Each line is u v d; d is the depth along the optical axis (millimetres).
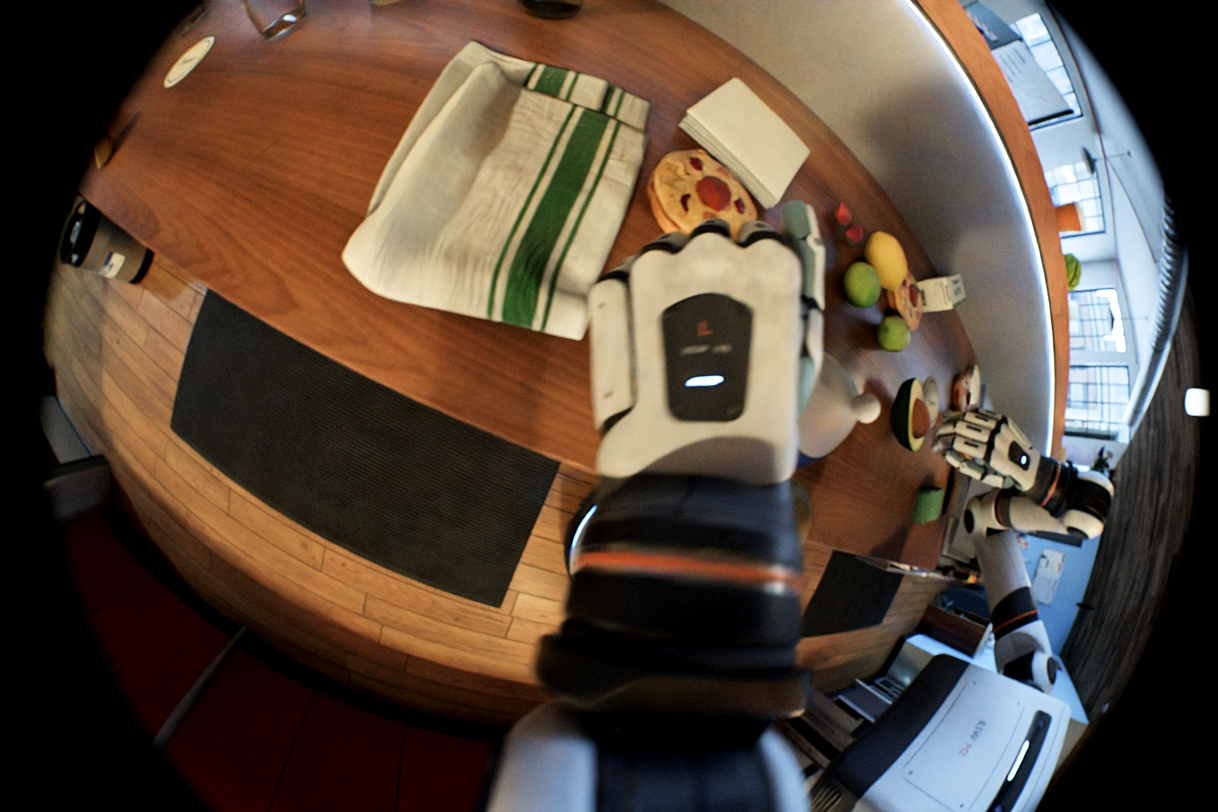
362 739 564
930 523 498
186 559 503
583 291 230
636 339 107
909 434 346
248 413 667
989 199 260
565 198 222
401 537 873
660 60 250
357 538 819
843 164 353
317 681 705
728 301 99
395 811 361
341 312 181
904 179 348
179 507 513
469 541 949
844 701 1668
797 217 125
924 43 137
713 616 52
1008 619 226
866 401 177
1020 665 161
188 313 527
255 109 114
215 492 603
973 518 382
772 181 273
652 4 243
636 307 110
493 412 222
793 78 296
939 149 259
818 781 185
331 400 788
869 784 132
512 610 1002
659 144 254
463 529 941
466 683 940
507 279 203
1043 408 510
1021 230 250
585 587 66
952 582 2937
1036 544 2687
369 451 837
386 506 857
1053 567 2165
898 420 360
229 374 631
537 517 1021
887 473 397
